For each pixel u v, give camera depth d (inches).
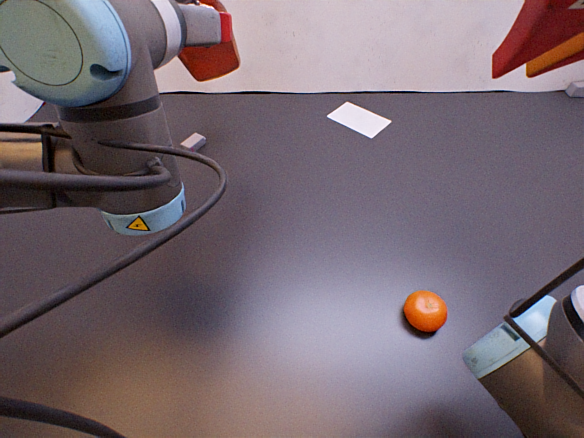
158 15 8.75
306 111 29.18
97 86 6.37
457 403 14.24
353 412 14.10
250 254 19.46
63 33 5.81
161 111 8.45
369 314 16.90
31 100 29.62
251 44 28.13
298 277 18.38
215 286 18.14
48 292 18.16
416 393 14.52
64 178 3.07
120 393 14.80
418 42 27.46
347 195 22.40
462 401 14.28
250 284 18.17
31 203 8.90
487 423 13.75
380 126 27.42
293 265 18.90
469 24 26.12
